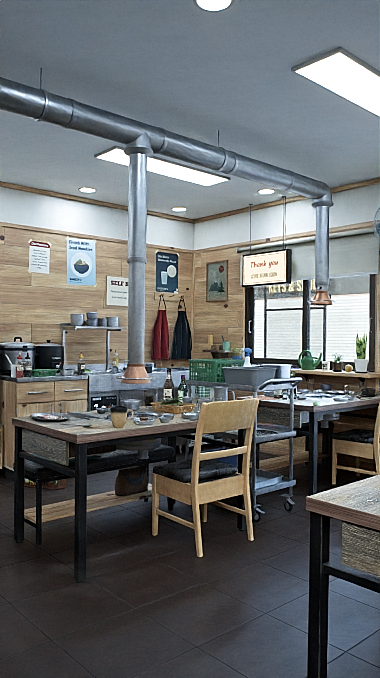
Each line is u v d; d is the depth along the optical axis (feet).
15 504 10.440
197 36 8.474
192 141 11.546
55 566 9.381
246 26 8.179
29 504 12.860
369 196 16.163
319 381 17.417
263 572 9.239
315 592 5.368
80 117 9.777
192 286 21.828
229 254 20.402
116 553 9.998
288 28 8.215
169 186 17.025
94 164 14.900
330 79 9.700
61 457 9.070
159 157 14.280
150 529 11.288
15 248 17.012
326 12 7.784
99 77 9.861
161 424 9.874
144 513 12.321
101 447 9.471
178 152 11.367
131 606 8.007
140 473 12.451
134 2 7.604
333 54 8.818
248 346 19.911
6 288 16.832
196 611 7.881
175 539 10.739
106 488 14.334
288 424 13.293
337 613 7.843
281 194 17.822
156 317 20.680
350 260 16.543
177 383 18.377
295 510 12.637
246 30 8.288
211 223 21.140
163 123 11.993
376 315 15.971
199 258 21.617
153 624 7.503
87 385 16.146
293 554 10.029
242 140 12.982
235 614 7.803
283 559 9.797
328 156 14.037
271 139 12.892
